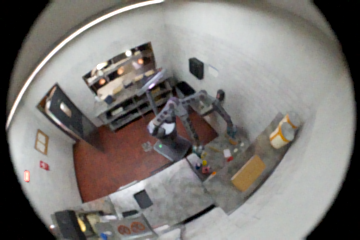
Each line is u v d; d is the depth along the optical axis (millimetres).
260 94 1120
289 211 149
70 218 429
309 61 404
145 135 2872
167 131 1609
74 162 2375
